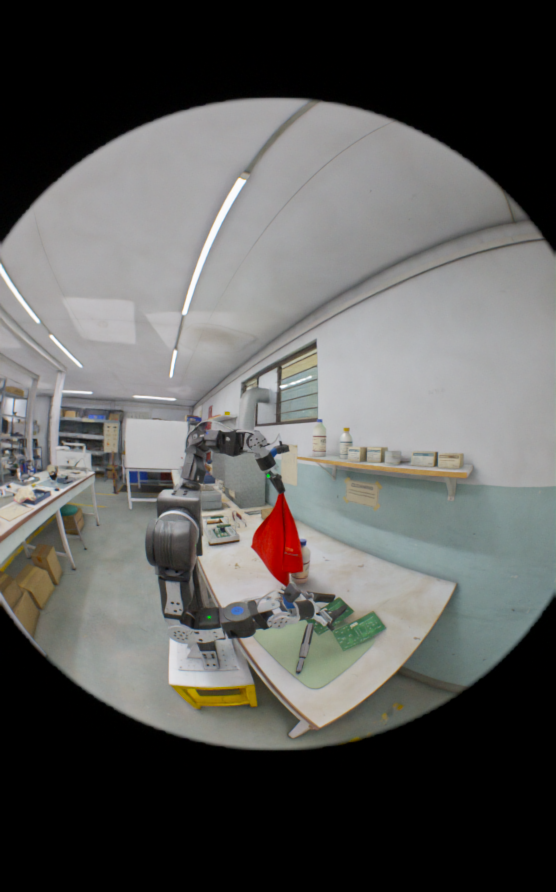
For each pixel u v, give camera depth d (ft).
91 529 5.859
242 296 3.859
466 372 1.730
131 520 8.041
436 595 1.324
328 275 3.081
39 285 1.481
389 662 0.657
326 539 3.467
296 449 4.763
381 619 1.269
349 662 0.789
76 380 8.547
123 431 16.346
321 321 4.094
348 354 3.518
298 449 4.703
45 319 2.629
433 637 1.174
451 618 1.135
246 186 1.282
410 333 2.415
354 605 1.603
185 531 1.044
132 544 5.948
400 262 2.320
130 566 4.559
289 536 2.086
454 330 1.802
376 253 2.291
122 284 2.764
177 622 0.813
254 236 2.228
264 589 2.027
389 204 1.259
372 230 1.833
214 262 2.759
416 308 2.262
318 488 4.029
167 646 2.025
